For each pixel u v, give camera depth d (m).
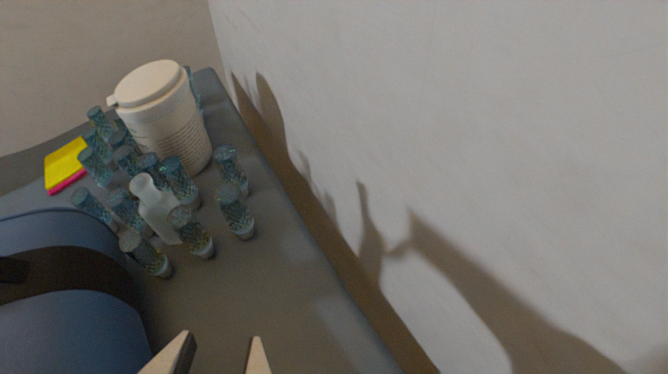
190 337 0.111
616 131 0.079
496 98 0.124
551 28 0.084
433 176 0.193
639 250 0.085
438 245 0.222
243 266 0.379
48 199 0.437
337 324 0.336
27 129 0.590
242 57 0.546
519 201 0.135
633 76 0.069
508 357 0.187
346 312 0.345
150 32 0.628
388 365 0.307
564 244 0.117
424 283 0.269
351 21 0.194
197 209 0.431
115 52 0.606
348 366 0.306
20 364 0.166
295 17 0.268
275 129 0.544
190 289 0.357
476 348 0.227
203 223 0.417
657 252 0.080
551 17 0.082
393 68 0.180
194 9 0.653
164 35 0.657
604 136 0.084
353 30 0.198
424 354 0.350
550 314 0.137
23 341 0.173
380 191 0.272
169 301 0.345
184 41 0.701
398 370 0.305
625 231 0.087
